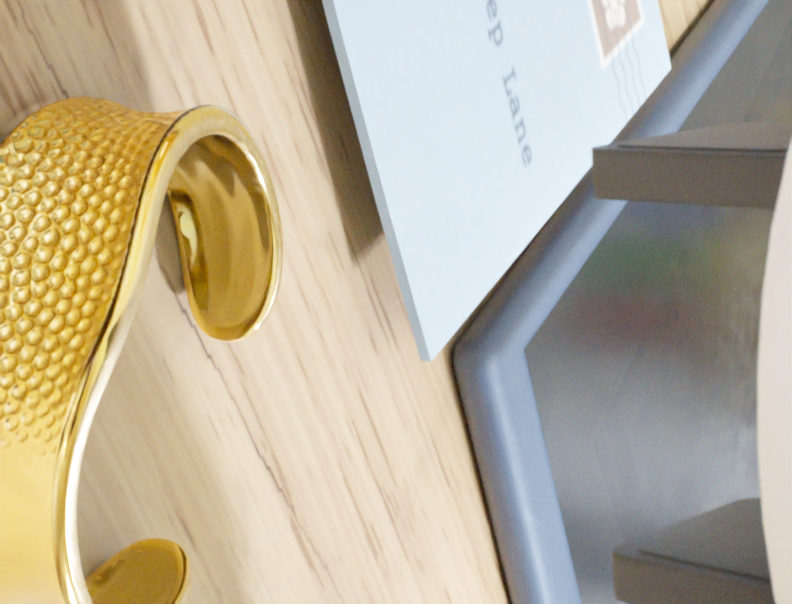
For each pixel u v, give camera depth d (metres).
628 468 0.383
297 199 0.292
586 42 0.357
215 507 0.276
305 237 0.294
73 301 0.219
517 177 0.334
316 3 0.294
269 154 0.285
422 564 0.330
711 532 0.171
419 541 0.329
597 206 0.368
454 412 0.338
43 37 0.240
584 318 0.362
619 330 0.376
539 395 0.346
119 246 0.218
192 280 0.266
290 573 0.294
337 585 0.306
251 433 0.283
